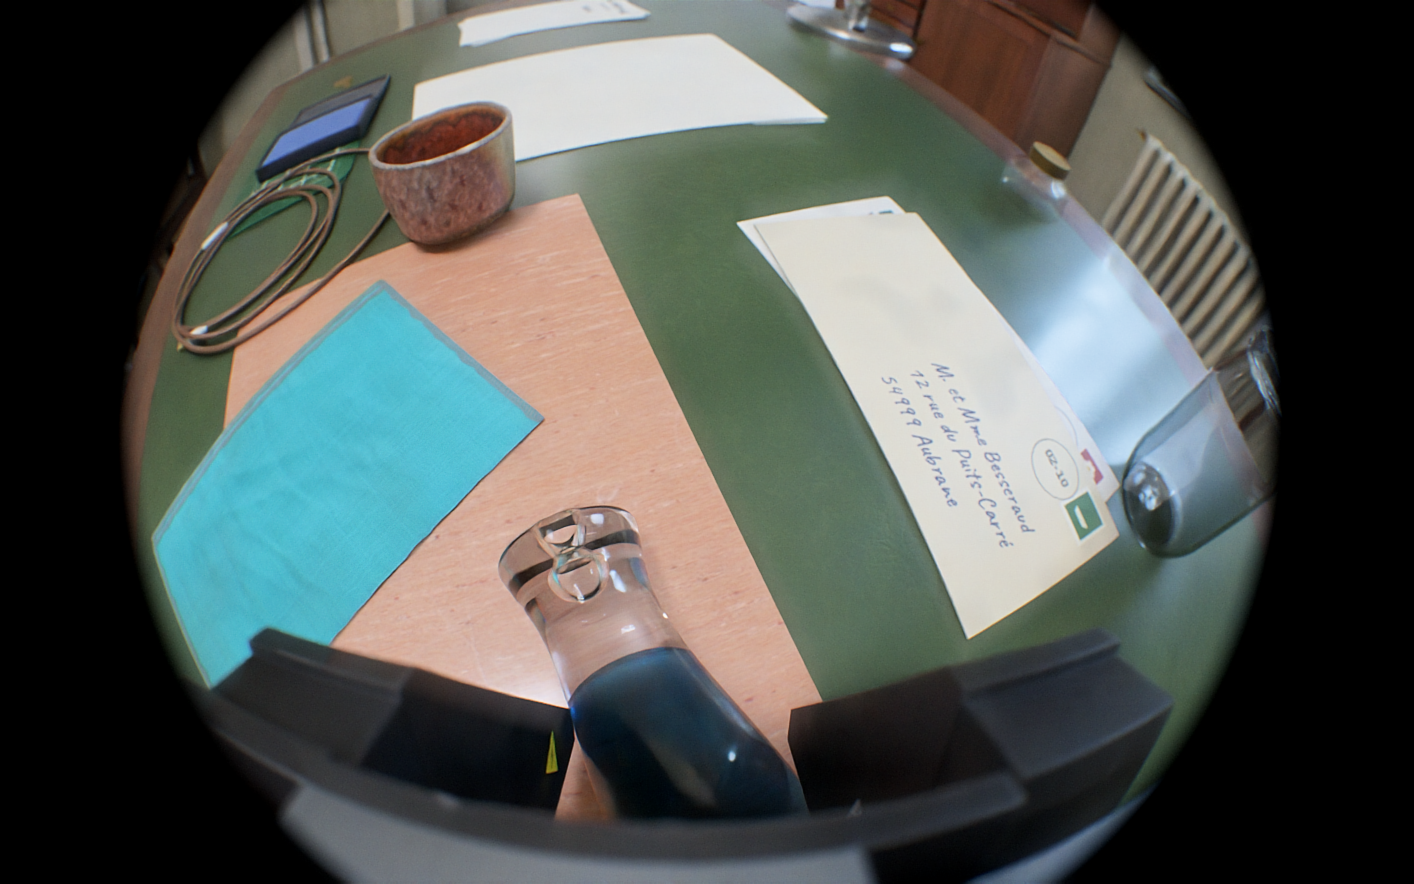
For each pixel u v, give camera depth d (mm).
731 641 165
